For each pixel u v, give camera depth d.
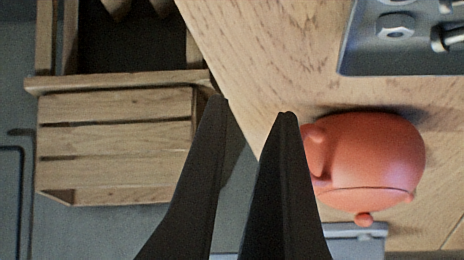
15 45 2.705
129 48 2.659
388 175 0.651
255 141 0.766
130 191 2.530
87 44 2.677
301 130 0.647
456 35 0.483
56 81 2.343
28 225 2.580
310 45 0.532
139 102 2.316
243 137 2.559
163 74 2.311
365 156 0.646
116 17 2.625
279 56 0.551
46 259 2.552
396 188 0.660
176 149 2.274
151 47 2.651
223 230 2.509
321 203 1.073
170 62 2.634
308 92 0.626
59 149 2.322
